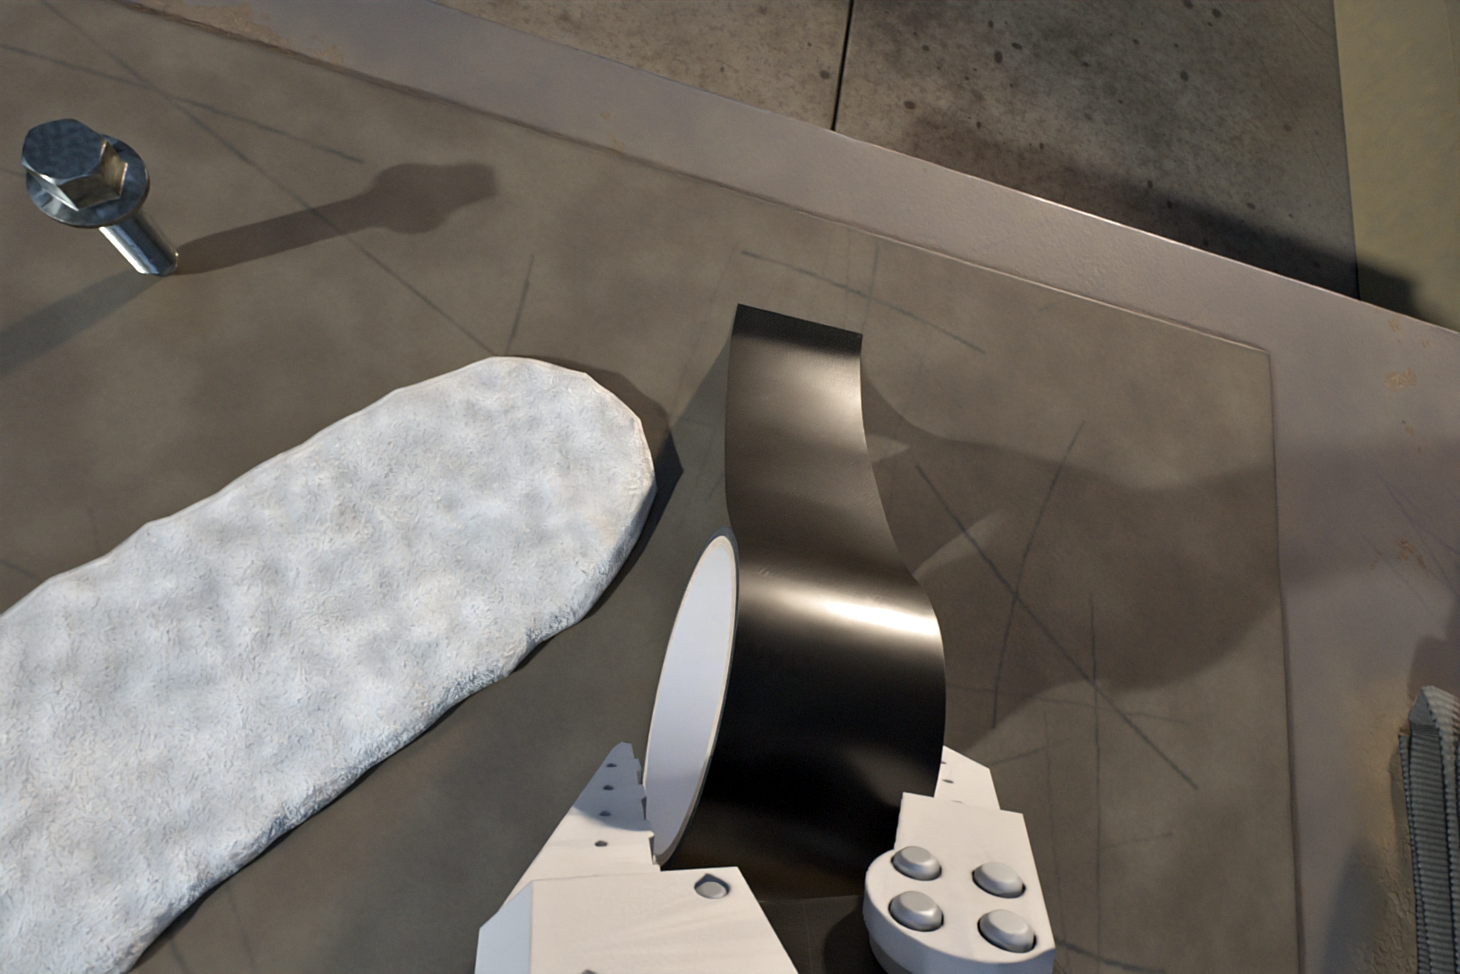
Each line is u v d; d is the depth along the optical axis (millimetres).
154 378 188
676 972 85
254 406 191
